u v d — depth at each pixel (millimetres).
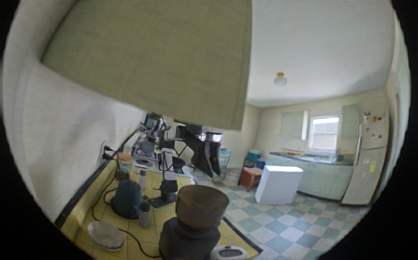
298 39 1166
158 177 725
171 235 133
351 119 1372
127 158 558
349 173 790
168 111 135
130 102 120
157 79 137
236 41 196
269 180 1674
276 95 3128
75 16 96
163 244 120
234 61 185
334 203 668
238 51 193
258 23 1182
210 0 195
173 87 143
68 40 91
